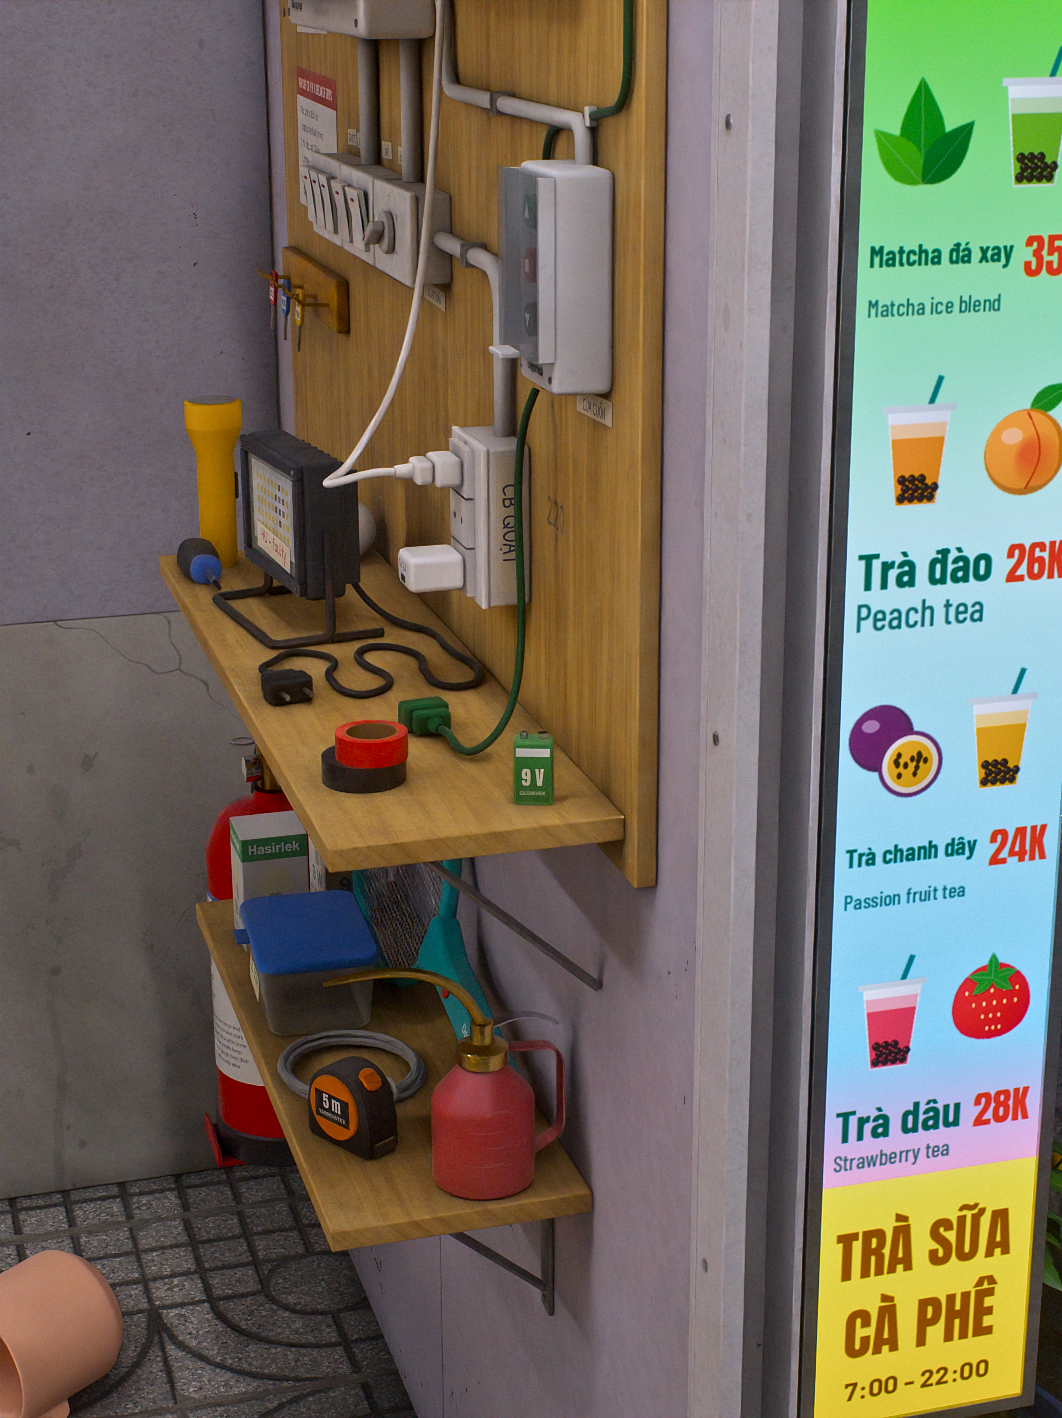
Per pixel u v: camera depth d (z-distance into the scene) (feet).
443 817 5.170
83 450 8.919
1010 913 4.909
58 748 9.238
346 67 7.165
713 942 4.828
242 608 6.760
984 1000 4.956
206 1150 9.939
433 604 6.724
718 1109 4.894
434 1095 5.867
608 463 5.062
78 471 8.937
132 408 8.923
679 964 5.081
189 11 8.552
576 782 5.376
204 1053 9.803
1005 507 4.622
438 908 6.786
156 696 9.286
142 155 8.657
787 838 4.822
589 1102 5.850
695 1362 5.197
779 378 4.571
